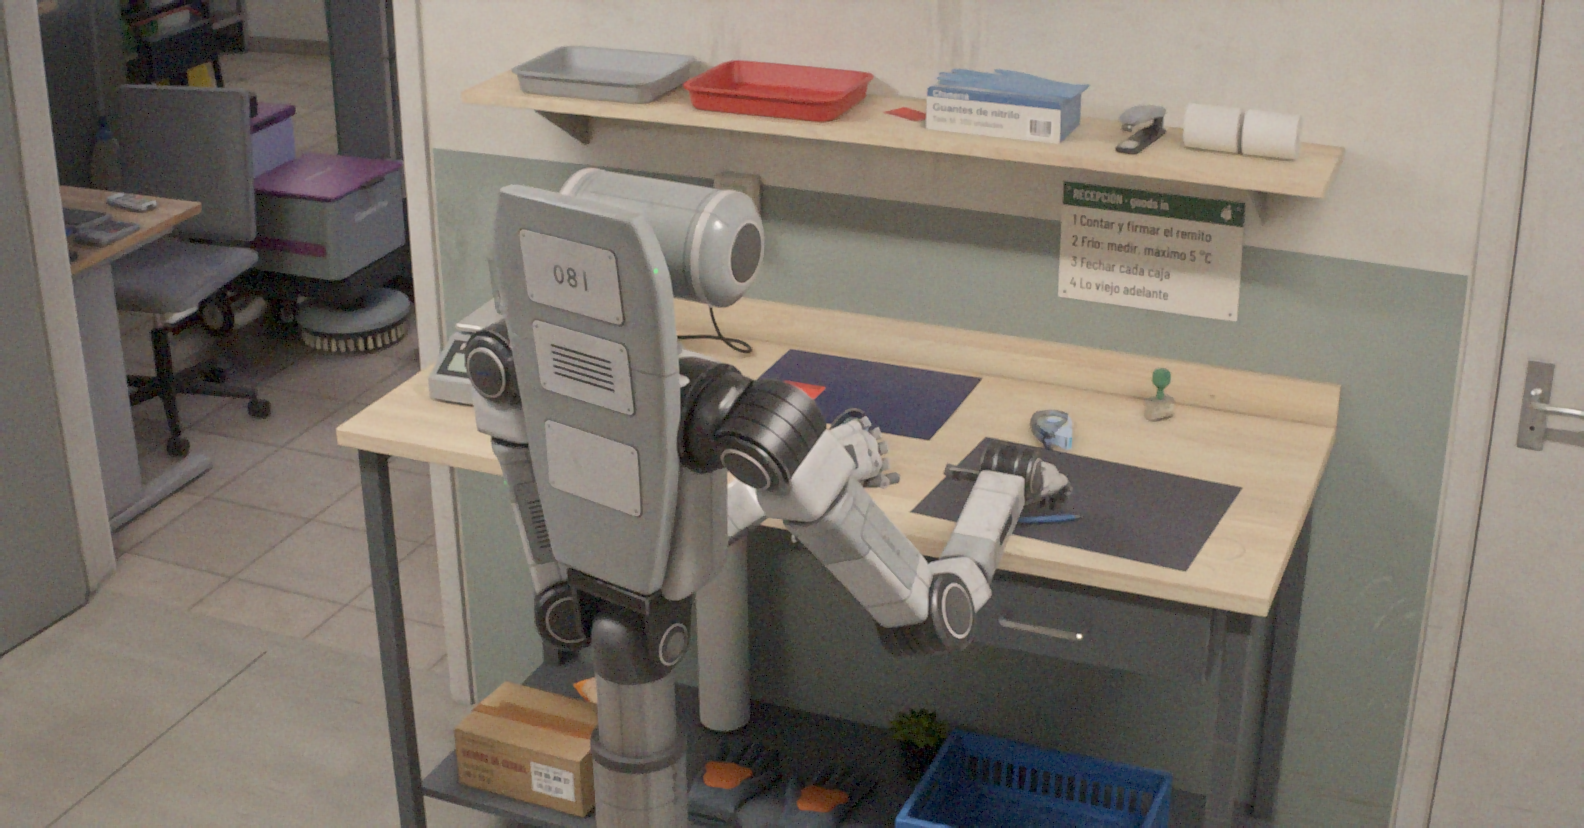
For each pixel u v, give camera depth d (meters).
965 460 3.079
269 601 4.586
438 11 3.576
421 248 3.772
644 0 3.403
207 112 5.388
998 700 3.653
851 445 2.646
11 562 4.325
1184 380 3.250
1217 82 3.060
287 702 4.182
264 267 5.899
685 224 2.223
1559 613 3.155
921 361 3.432
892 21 3.239
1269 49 3.007
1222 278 3.175
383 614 3.362
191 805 3.828
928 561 2.877
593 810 3.514
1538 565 3.140
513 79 3.424
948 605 2.384
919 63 3.248
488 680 4.139
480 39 3.563
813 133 3.126
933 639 2.378
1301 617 3.345
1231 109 2.958
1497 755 3.293
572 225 2.166
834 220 3.418
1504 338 3.068
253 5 9.582
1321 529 3.270
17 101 4.143
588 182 2.306
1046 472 2.778
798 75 3.314
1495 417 3.080
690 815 3.473
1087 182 3.210
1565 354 2.995
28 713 4.129
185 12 9.382
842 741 3.711
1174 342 3.252
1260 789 3.434
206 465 5.214
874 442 2.670
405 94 3.657
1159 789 3.339
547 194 2.189
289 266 5.858
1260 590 2.690
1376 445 3.176
